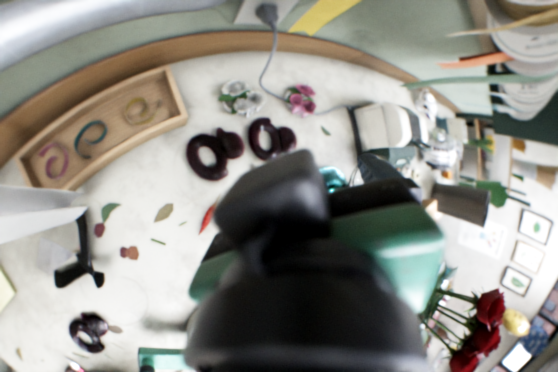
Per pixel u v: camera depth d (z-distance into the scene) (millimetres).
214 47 103
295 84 234
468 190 531
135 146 170
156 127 159
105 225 207
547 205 484
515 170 489
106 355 290
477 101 264
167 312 346
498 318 144
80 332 235
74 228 168
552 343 774
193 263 335
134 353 332
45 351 176
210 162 261
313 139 330
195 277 58
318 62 208
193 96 171
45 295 159
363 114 312
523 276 1027
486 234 1274
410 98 366
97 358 276
